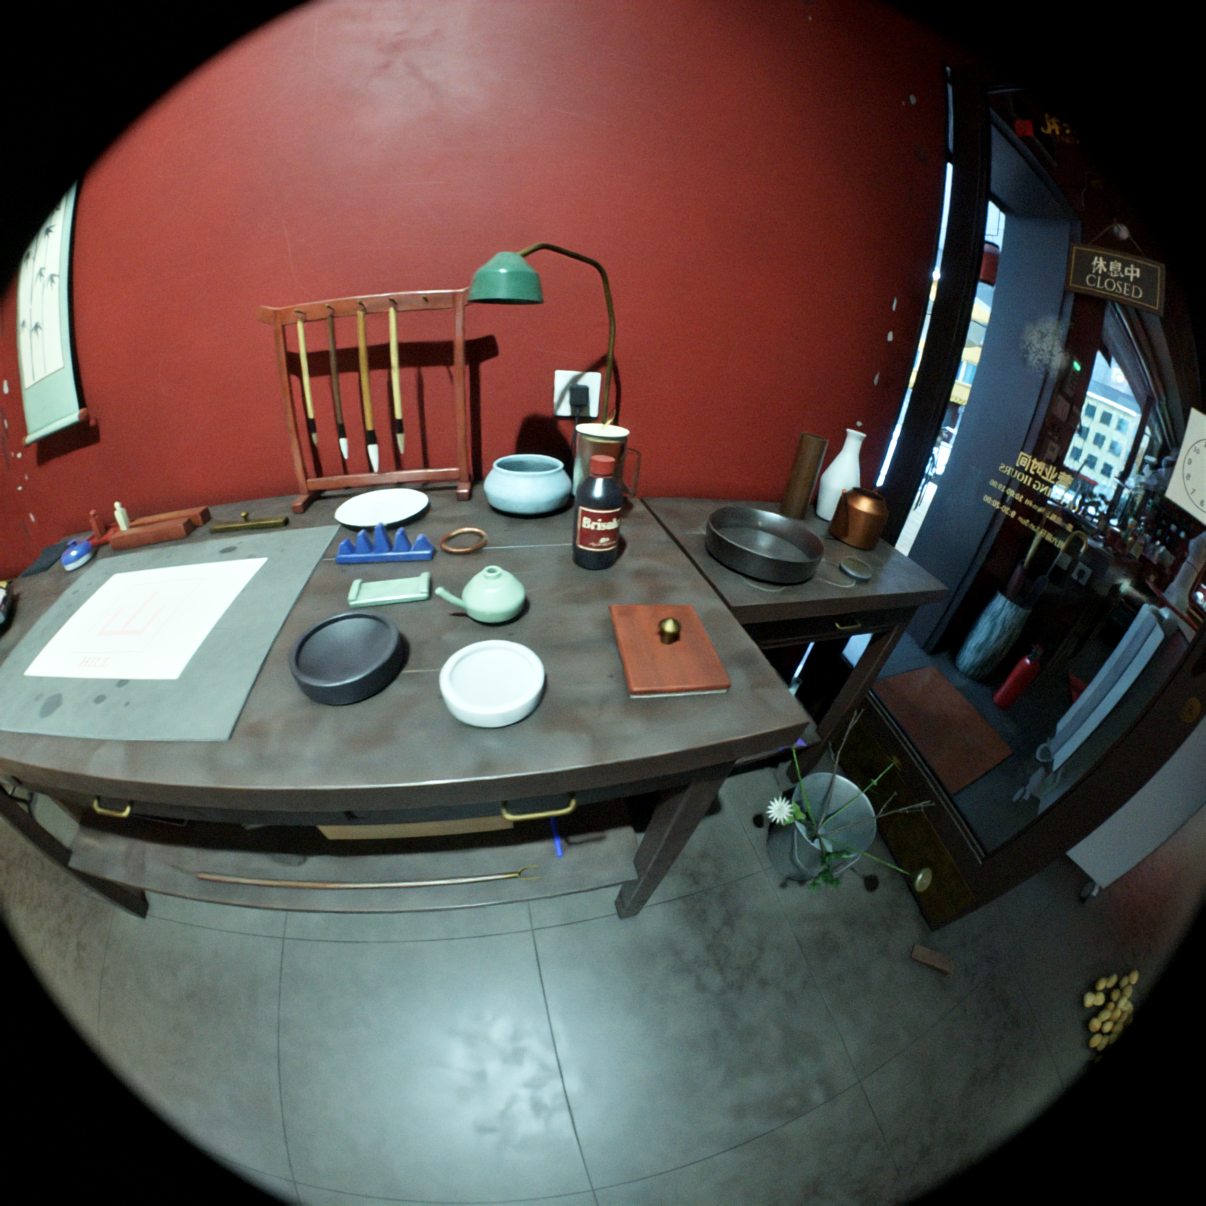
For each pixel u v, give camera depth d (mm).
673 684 345
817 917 790
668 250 581
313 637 334
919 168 471
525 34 273
